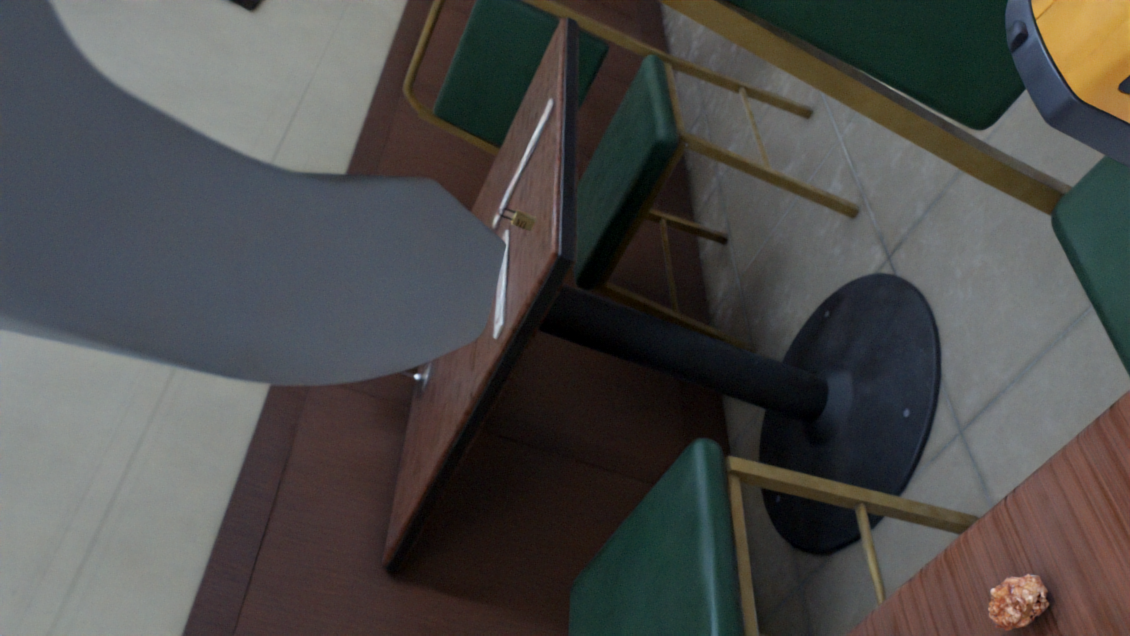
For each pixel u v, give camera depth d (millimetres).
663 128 1912
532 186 1419
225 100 2338
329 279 90
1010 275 1502
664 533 1271
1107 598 298
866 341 1767
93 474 1496
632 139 2062
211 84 2361
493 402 1323
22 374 1569
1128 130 173
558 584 1712
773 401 1744
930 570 374
